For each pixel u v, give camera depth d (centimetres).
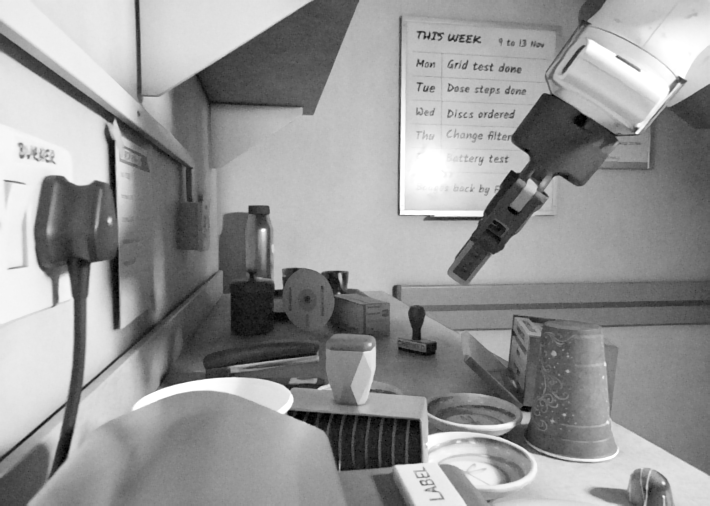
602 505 37.7
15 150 23.6
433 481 21.0
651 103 34.8
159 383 65.4
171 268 82.8
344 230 164.8
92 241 26.0
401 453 32.1
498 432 46.8
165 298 77.9
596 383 45.1
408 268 169.0
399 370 72.1
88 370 44.8
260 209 146.9
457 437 44.5
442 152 167.6
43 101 36.2
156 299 71.7
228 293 160.1
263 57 100.1
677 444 188.7
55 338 37.9
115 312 52.7
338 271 131.9
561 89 42.4
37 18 31.3
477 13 168.0
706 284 184.5
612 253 180.5
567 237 177.4
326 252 164.3
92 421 40.6
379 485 21.7
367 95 163.7
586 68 35.5
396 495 20.9
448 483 20.9
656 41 37.8
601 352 45.7
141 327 63.3
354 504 20.3
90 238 25.9
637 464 44.2
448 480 21.2
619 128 42.1
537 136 42.2
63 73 36.2
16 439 32.3
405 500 20.4
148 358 59.4
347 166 163.9
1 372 30.4
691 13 37.2
